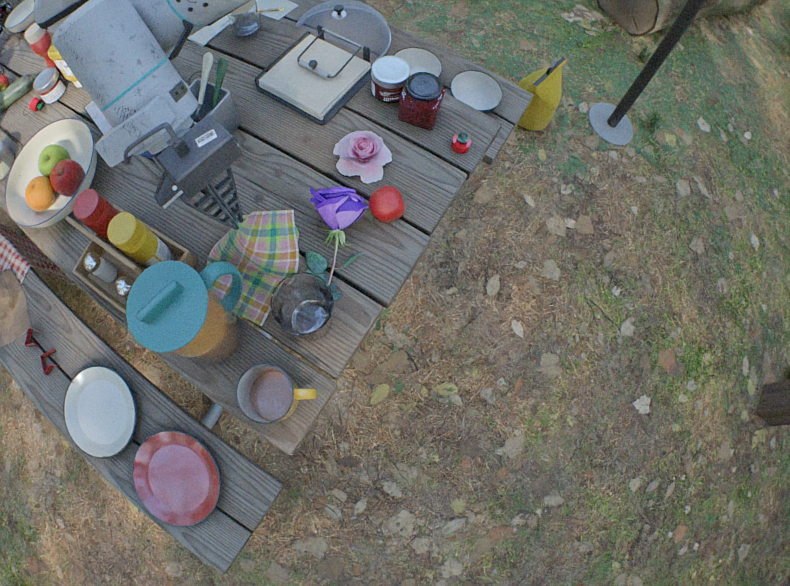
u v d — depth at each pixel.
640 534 1.369
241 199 0.840
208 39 0.937
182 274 0.585
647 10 1.711
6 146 0.844
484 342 1.538
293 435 0.743
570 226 1.641
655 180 1.704
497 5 1.926
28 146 0.807
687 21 1.079
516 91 1.274
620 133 1.752
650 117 1.749
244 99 0.896
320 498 1.410
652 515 1.385
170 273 0.584
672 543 1.352
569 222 1.646
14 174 0.796
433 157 0.865
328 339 0.781
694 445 1.448
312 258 0.809
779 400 1.342
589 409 1.484
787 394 1.305
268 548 1.365
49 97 0.883
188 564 1.338
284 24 0.952
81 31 0.358
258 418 0.711
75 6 0.530
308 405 0.755
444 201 0.843
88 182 0.796
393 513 1.403
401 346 1.531
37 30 0.762
